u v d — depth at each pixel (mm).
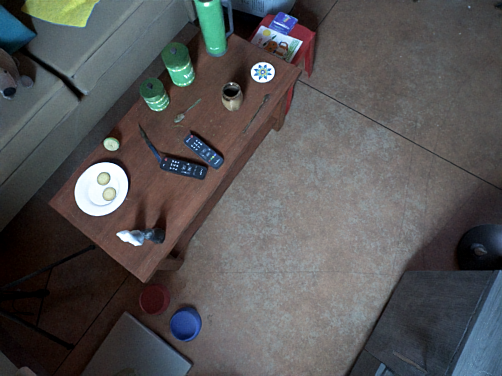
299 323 1215
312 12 1682
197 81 1094
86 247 1365
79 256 1354
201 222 1244
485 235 1248
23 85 1074
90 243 1369
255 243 1323
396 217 1316
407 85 1507
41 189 1465
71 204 984
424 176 1363
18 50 1162
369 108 1482
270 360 1182
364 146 1424
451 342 725
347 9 1673
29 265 1356
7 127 1053
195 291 1278
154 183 987
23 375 681
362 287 1240
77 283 1319
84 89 1209
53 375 1215
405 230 1297
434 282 950
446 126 1428
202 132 1031
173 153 1014
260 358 1186
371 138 1434
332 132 1456
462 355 676
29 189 1294
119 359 1192
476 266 1213
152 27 1378
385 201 1340
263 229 1339
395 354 848
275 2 1473
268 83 1072
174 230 936
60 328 1267
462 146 1393
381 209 1331
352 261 1274
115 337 1217
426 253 1264
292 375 1162
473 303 737
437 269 1242
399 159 1394
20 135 1081
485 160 1367
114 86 1383
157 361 1181
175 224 942
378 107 1481
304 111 1499
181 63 974
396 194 1347
